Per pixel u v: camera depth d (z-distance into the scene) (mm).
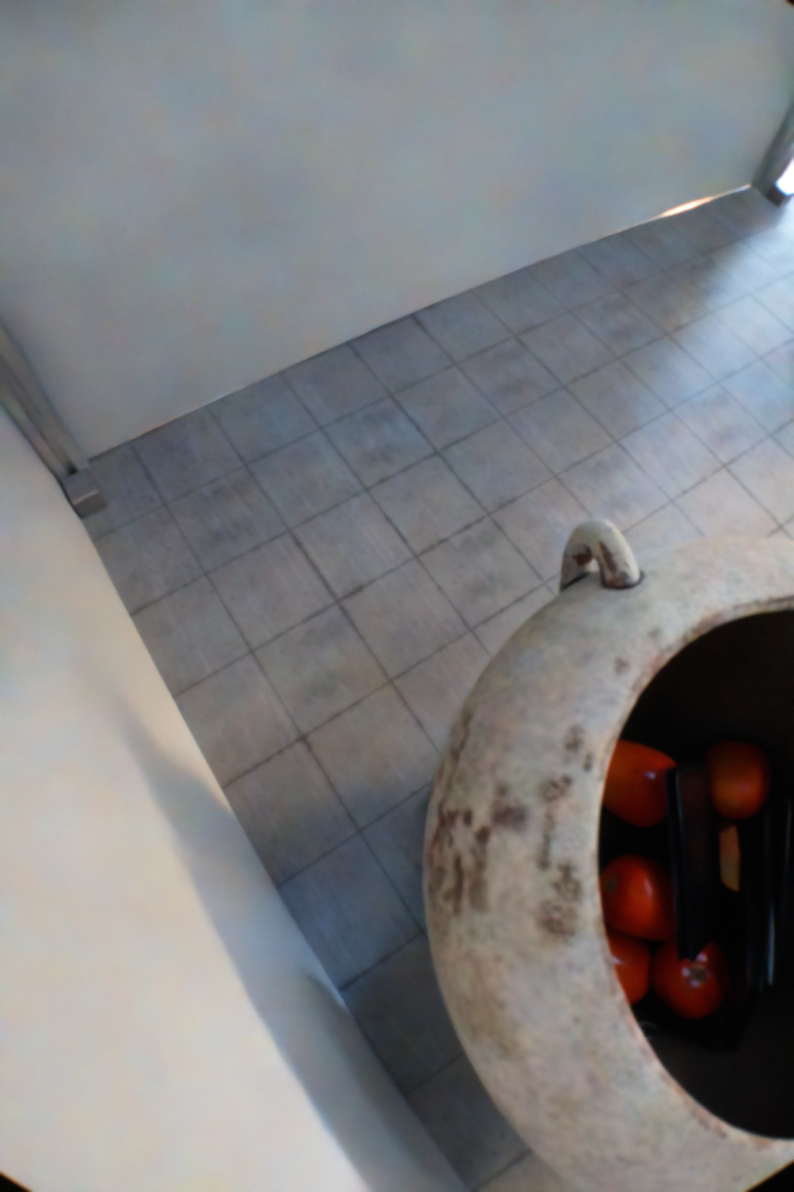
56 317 428
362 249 548
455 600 526
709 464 605
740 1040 319
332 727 476
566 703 243
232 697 481
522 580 538
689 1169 174
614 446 606
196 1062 136
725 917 417
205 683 484
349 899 426
